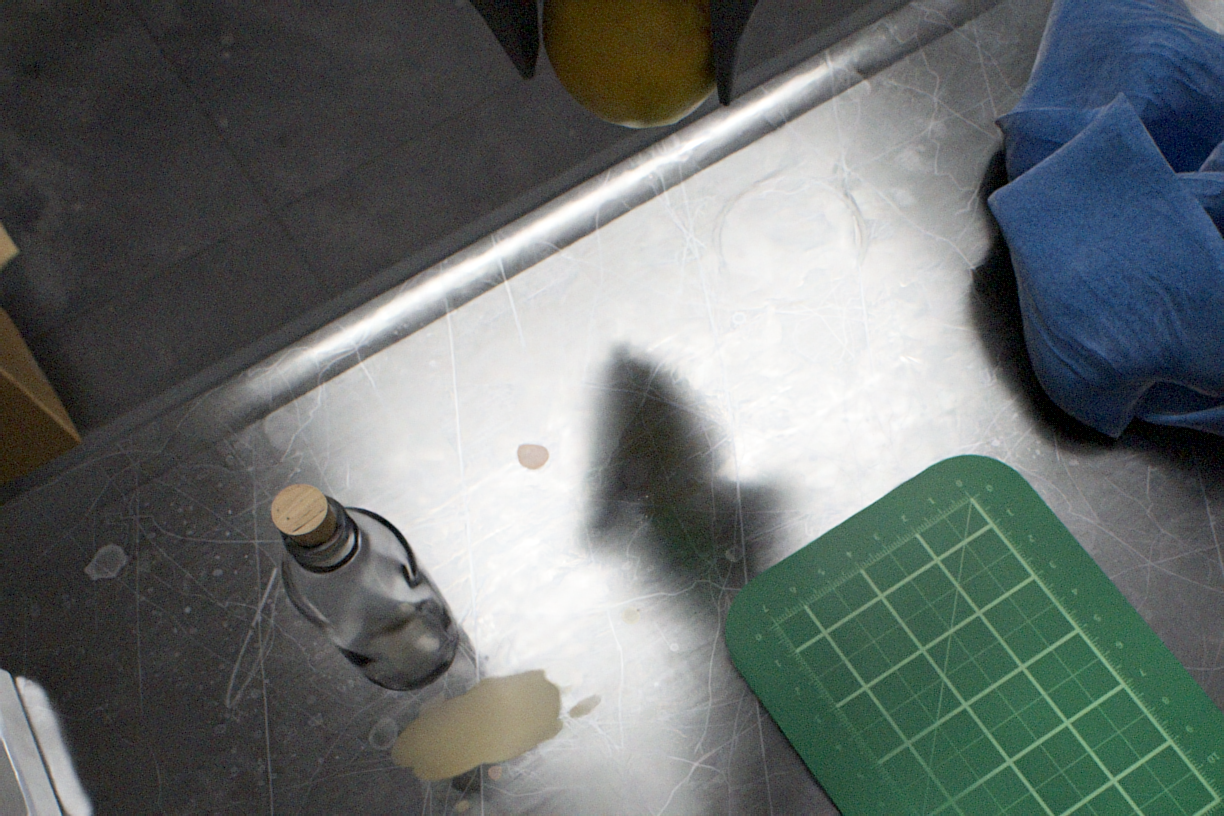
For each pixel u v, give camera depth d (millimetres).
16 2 1606
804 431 407
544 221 429
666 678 382
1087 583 387
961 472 399
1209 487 399
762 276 426
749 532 397
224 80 1579
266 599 392
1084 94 427
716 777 373
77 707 382
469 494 402
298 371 413
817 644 382
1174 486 399
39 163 1542
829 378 413
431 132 1551
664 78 300
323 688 383
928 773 369
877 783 368
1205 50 400
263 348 1458
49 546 399
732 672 383
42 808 360
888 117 445
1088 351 381
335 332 417
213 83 1577
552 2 303
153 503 403
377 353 418
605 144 1542
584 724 378
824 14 1599
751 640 383
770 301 423
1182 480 400
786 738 376
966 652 380
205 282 1489
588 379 414
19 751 364
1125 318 375
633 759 375
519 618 389
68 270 1497
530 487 403
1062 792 367
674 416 410
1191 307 370
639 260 428
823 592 387
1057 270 380
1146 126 410
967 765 370
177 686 384
